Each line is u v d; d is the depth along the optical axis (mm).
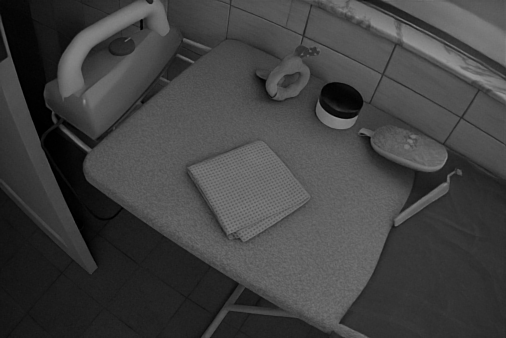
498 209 571
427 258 502
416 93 650
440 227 535
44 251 1291
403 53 612
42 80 1364
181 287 1310
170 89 620
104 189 505
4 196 1386
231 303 1280
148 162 531
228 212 493
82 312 1190
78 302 1208
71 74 490
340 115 595
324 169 568
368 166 584
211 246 473
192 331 1223
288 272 466
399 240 513
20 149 769
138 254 1356
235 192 513
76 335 1138
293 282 460
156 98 604
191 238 475
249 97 633
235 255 470
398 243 510
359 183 562
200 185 510
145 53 597
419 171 592
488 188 595
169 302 1271
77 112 518
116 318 1203
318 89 670
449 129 657
